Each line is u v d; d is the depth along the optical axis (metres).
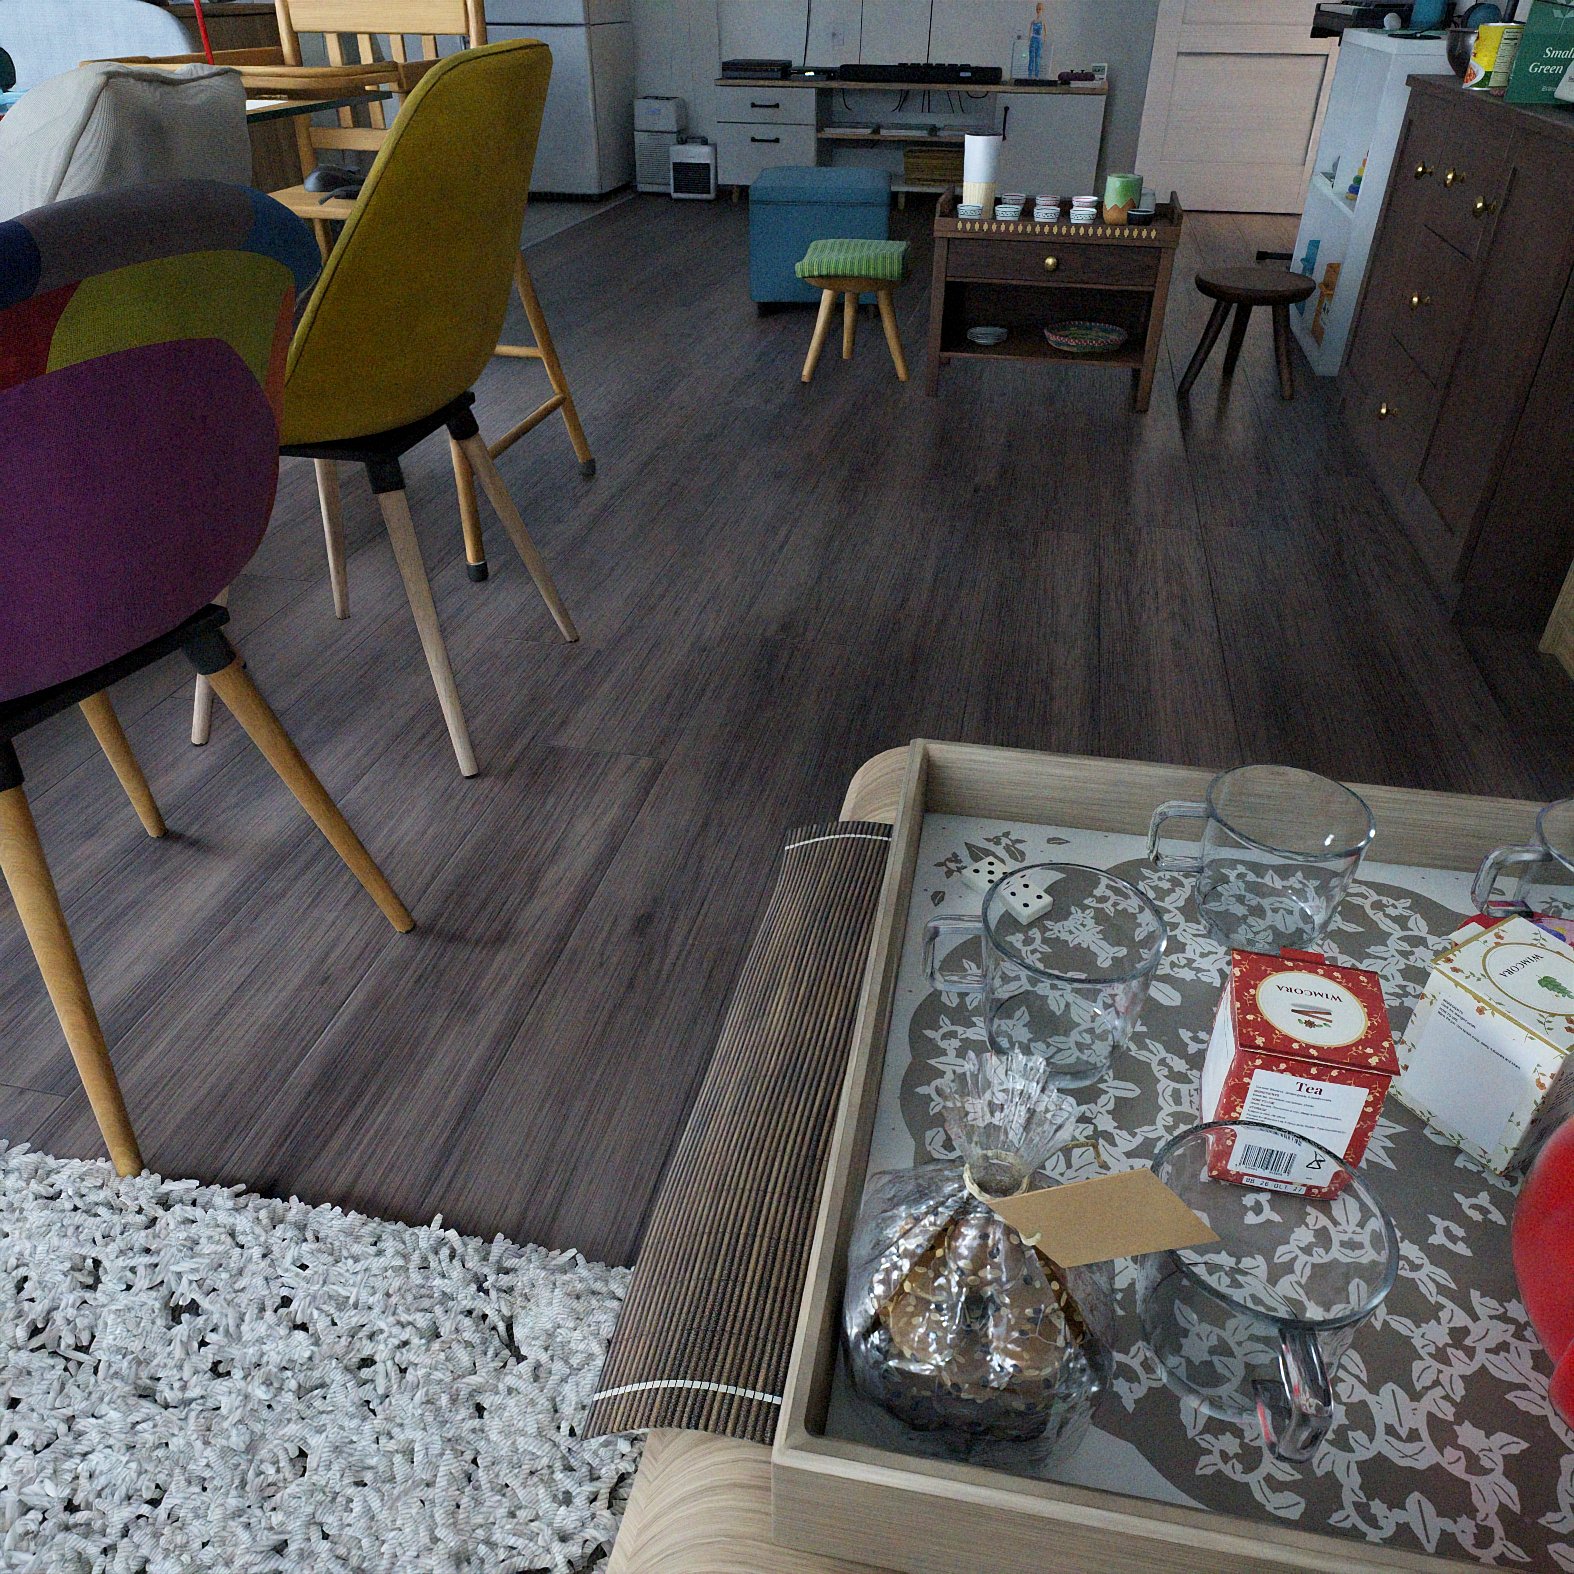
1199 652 1.899
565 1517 0.808
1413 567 2.177
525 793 1.563
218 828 1.495
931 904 0.663
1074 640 1.930
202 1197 1.027
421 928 1.341
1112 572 2.151
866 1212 0.498
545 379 3.148
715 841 1.479
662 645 1.908
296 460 2.618
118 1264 0.961
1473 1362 0.446
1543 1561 0.390
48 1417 0.864
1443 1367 0.444
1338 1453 0.418
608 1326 0.924
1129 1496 0.363
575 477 2.539
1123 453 2.687
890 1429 0.424
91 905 1.371
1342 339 3.160
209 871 1.424
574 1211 1.036
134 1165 1.049
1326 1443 0.421
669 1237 0.514
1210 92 5.187
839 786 1.580
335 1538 0.799
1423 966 0.624
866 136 5.299
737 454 2.666
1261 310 3.843
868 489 2.490
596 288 4.055
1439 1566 0.346
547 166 5.449
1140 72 5.333
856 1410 0.430
